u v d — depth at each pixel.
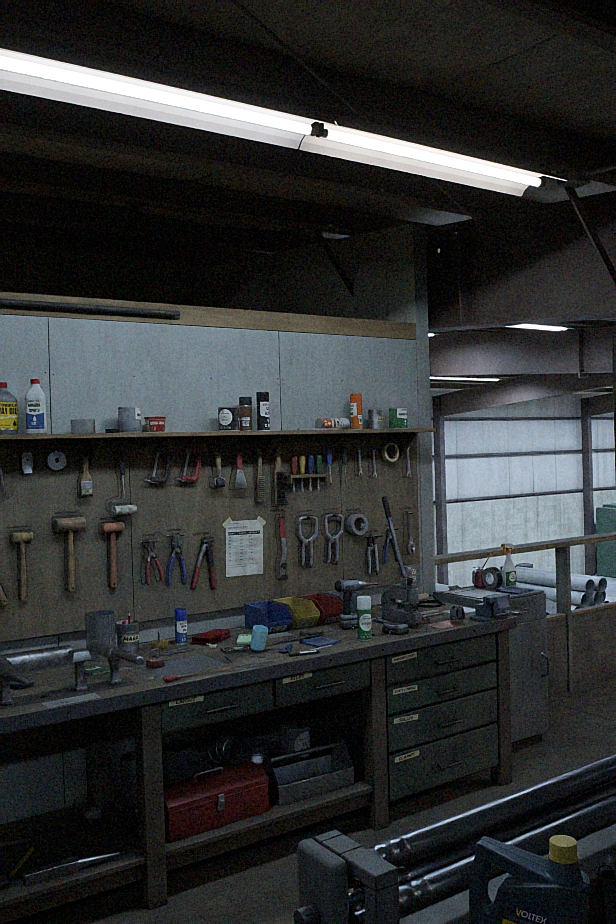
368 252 5.309
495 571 4.961
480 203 4.743
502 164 3.304
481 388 24.914
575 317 4.265
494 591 4.905
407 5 2.359
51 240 6.289
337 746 3.973
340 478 4.596
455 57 2.710
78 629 3.769
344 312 5.539
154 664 3.461
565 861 1.358
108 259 6.708
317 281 5.789
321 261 5.742
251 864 3.553
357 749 4.065
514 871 1.402
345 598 4.122
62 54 2.409
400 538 4.829
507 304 4.705
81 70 2.487
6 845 3.316
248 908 3.206
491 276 4.799
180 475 4.059
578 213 3.809
